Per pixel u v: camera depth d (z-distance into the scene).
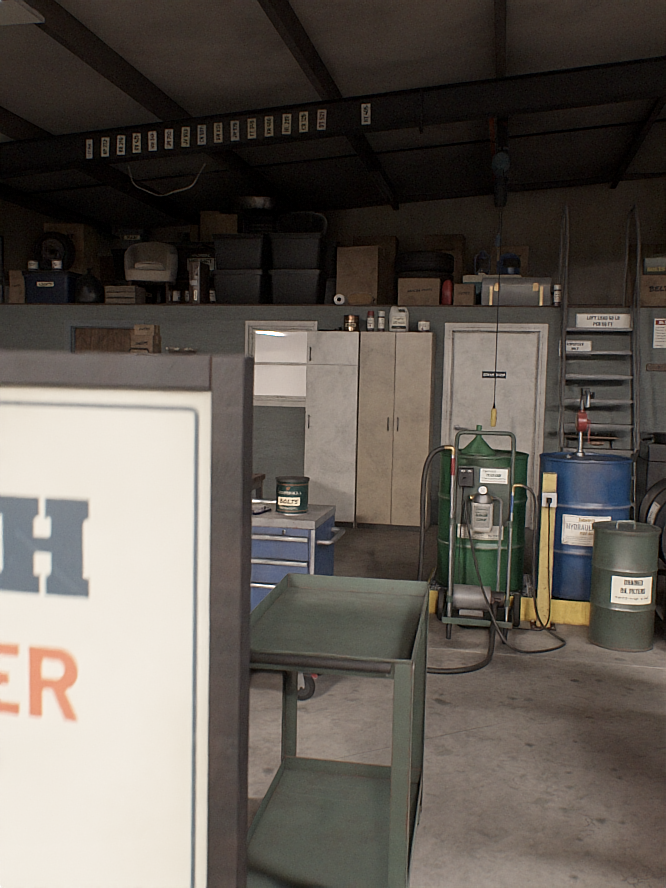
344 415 8.087
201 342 8.842
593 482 5.058
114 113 7.293
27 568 0.761
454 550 5.066
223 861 0.732
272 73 6.547
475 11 5.717
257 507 3.951
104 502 0.740
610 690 4.041
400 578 6.186
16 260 9.930
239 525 0.704
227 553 0.708
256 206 9.076
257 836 2.343
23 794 0.781
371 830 2.387
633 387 7.519
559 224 10.957
